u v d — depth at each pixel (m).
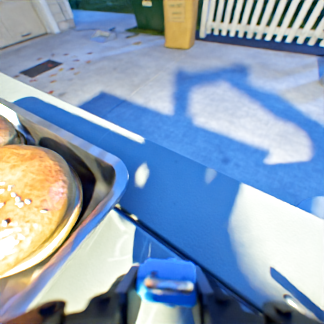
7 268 0.088
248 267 0.107
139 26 2.624
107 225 0.130
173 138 1.050
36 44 2.547
